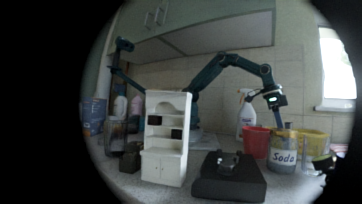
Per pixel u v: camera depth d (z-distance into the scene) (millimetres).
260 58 699
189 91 545
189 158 357
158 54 884
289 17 651
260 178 190
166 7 602
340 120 519
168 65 974
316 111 576
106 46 1029
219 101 779
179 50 812
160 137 237
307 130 523
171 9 595
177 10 576
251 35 596
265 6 398
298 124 600
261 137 364
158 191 195
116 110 893
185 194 196
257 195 174
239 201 180
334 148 399
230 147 492
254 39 629
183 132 230
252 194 175
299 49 619
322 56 700
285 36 657
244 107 592
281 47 657
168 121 259
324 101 667
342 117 516
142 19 695
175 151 242
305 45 613
